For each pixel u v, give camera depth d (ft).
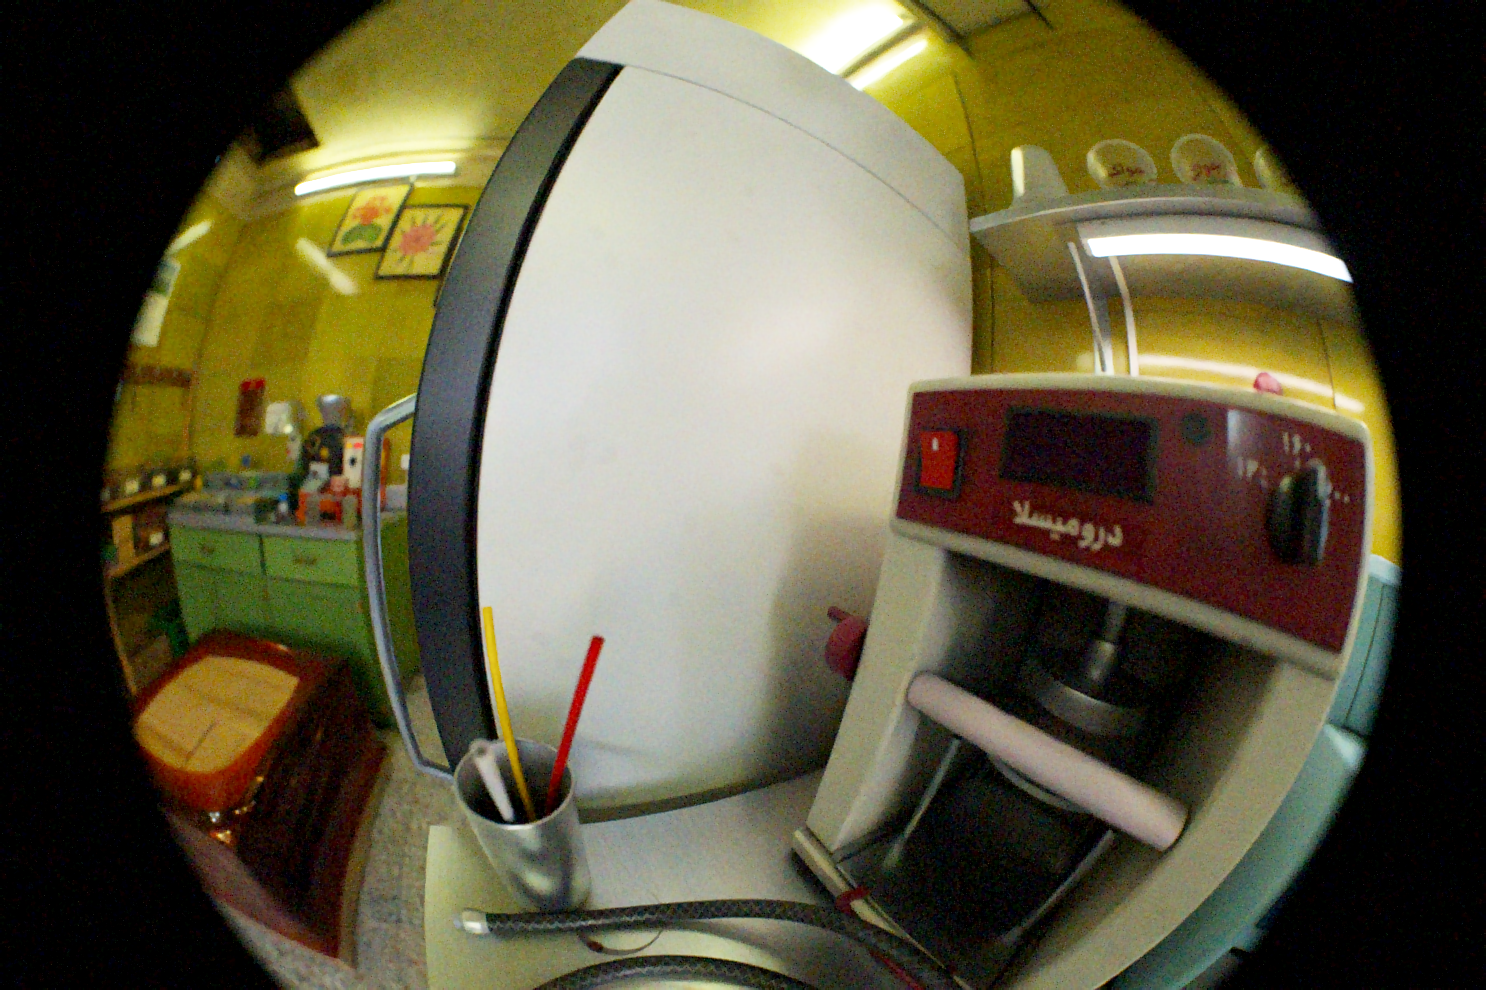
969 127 1.103
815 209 0.882
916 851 0.679
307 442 2.426
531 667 0.797
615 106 0.519
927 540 0.588
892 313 1.106
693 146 0.663
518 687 0.786
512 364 0.646
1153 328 0.689
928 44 0.949
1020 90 0.666
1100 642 0.542
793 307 0.930
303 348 2.431
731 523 0.984
